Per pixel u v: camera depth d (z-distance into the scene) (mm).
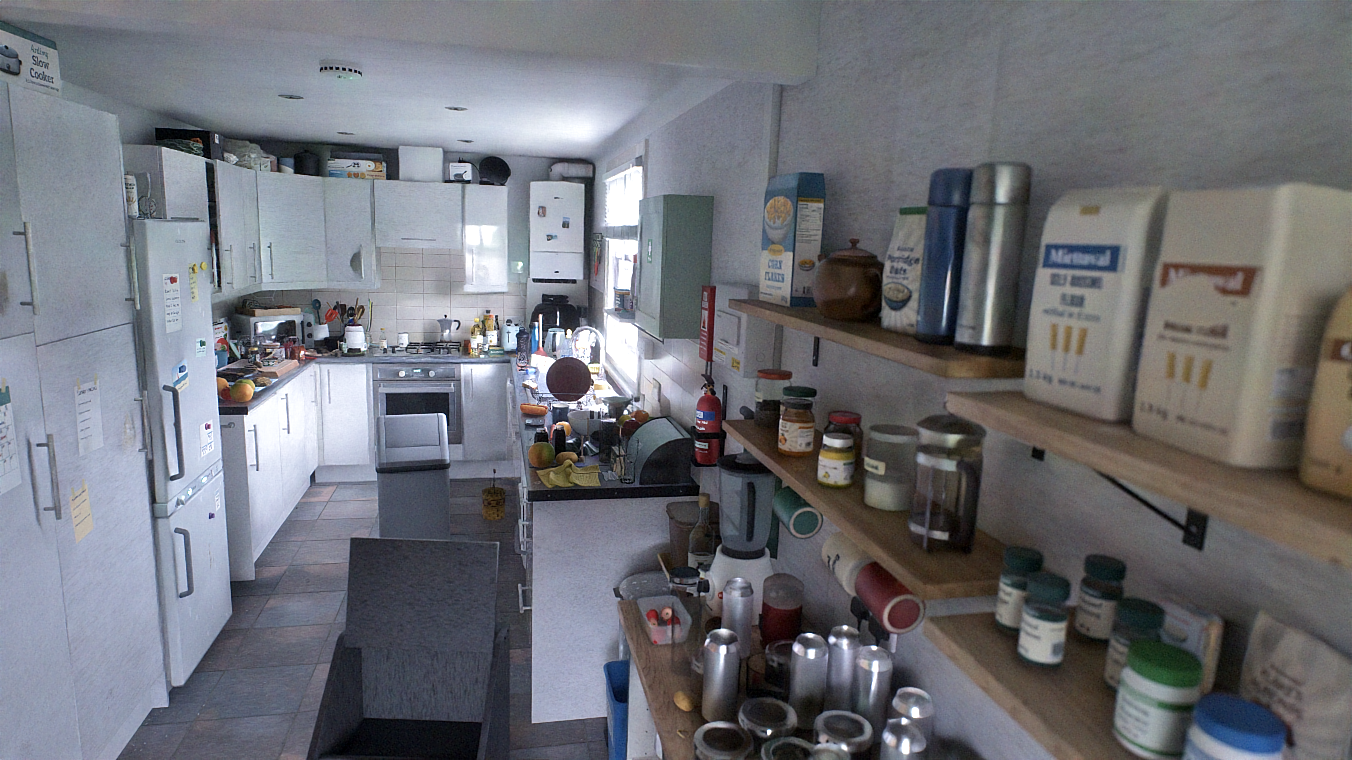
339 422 5507
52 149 2200
